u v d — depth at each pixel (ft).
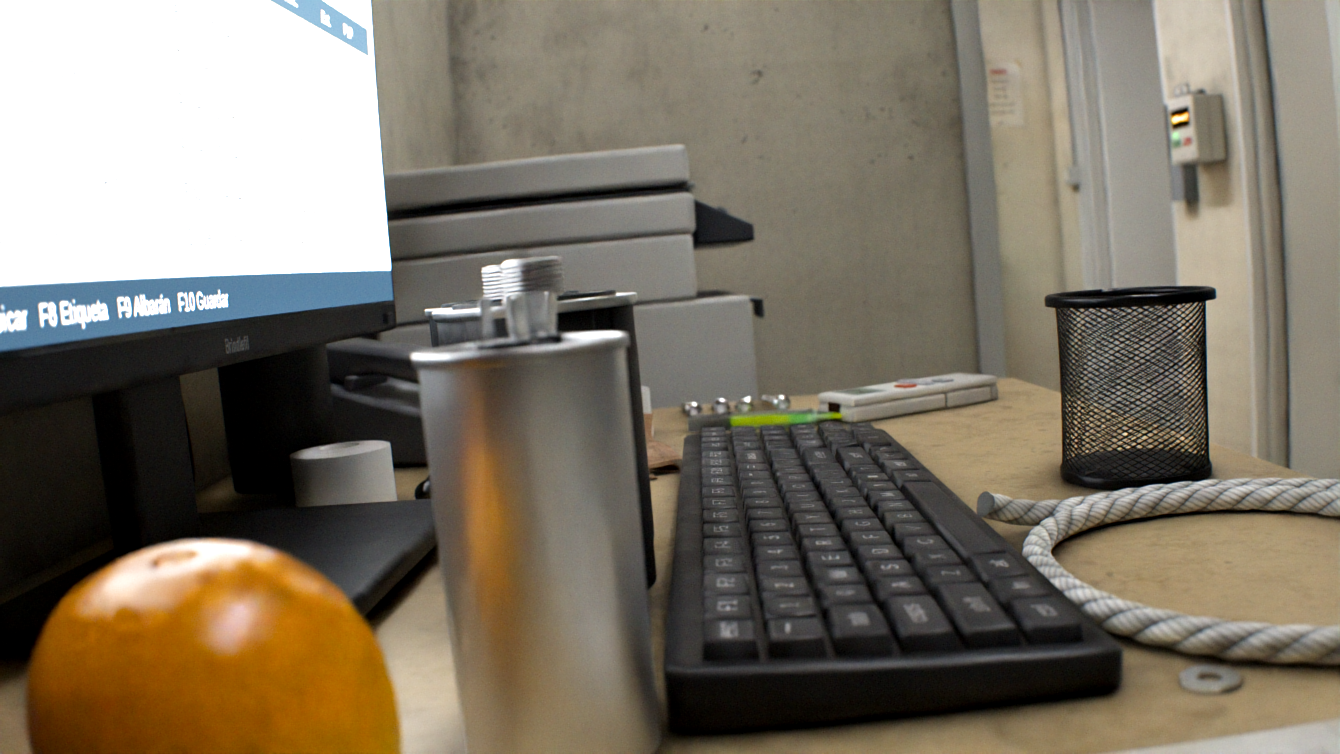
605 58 6.674
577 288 3.803
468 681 0.919
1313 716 0.849
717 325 3.822
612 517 0.905
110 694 0.588
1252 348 10.511
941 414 2.791
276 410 2.256
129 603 0.627
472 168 3.760
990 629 1.002
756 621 1.118
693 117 6.723
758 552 1.316
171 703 0.589
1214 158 10.591
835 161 6.762
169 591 0.637
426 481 2.172
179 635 0.611
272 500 2.361
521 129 6.719
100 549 1.961
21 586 1.696
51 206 1.120
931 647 1.003
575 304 1.262
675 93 6.704
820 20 6.659
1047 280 16.027
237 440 2.273
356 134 2.251
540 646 0.884
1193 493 1.562
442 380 0.878
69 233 1.157
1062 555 1.441
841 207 6.796
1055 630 1.000
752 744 0.960
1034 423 2.522
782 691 0.979
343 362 2.704
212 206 1.549
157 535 1.600
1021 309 16.073
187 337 1.455
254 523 1.875
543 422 0.866
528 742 0.895
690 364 3.837
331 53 2.107
